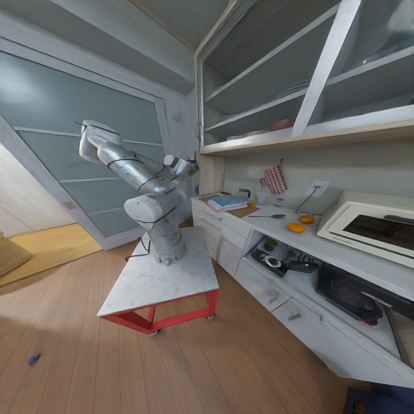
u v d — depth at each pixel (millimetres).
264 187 776
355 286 371
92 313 704
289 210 674
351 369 413
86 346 576
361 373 391
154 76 851
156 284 377
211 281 387
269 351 562
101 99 750
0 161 1174
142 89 837
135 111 882
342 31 241
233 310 720
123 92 793
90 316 690
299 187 647
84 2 504
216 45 444
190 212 1881
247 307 736
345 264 307
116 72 726
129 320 386
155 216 292
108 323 660
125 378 490
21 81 564
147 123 964
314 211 635
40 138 669
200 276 404
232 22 377
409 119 221
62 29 558
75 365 521
